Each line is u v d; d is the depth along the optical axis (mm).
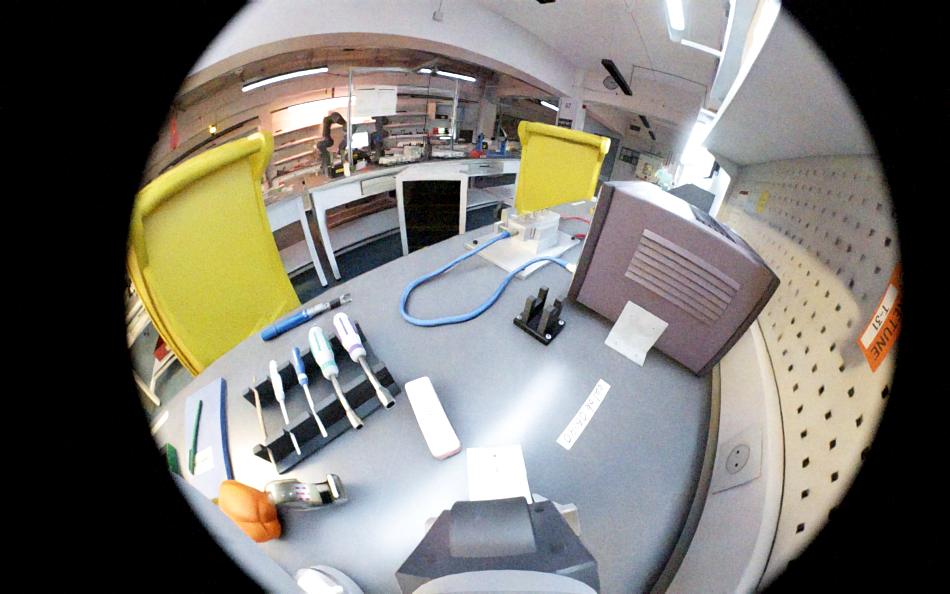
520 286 453
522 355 322
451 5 1037
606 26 1334
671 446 211
